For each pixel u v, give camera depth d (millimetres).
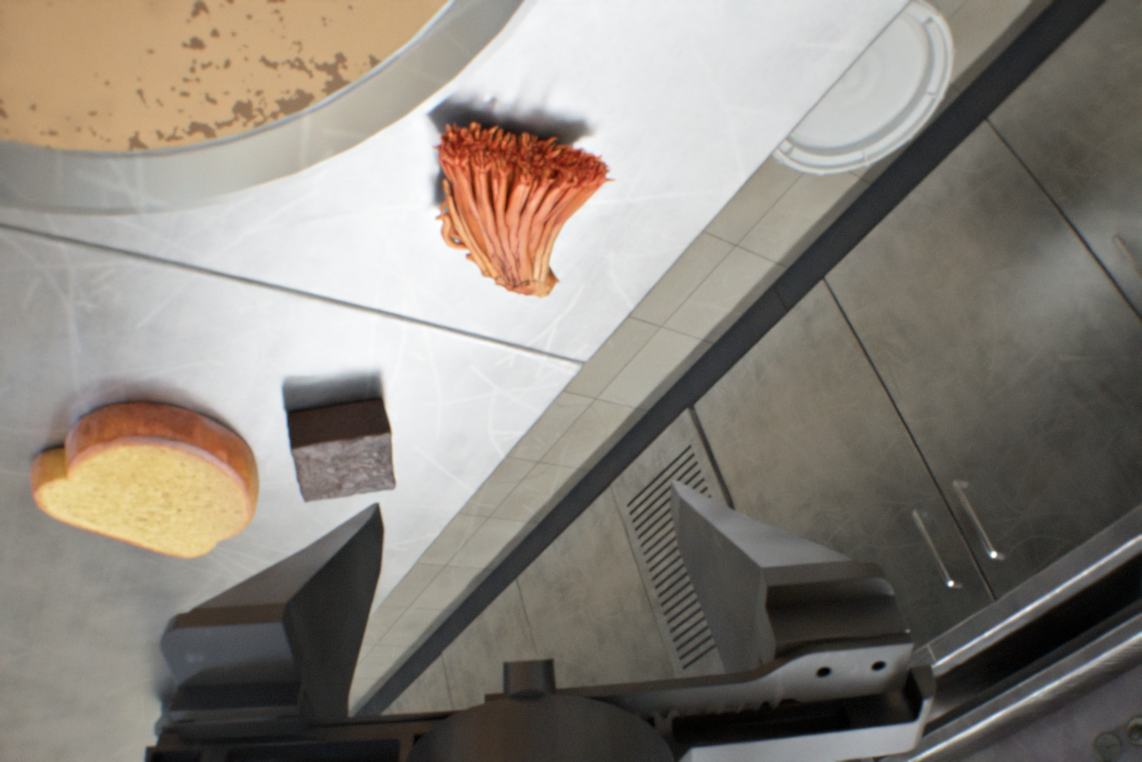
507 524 2484
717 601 231
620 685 188
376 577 251
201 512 537
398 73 353
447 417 566
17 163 328
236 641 186
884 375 1635
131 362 448
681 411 2124
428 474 611
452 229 423
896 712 194
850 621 190
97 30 298
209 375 474
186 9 304
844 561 196
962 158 1536
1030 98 1435
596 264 490
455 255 456
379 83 356
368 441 519
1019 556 1396
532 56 371
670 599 2014
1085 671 1326
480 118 391
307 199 400
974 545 1461
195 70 325
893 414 1612
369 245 434
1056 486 1358
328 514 617
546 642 2356
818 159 1318
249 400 500
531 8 335
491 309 497
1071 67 1377
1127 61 1300
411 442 577
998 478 1439
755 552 204
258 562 642
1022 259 1434
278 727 192
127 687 747
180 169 357
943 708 1788
